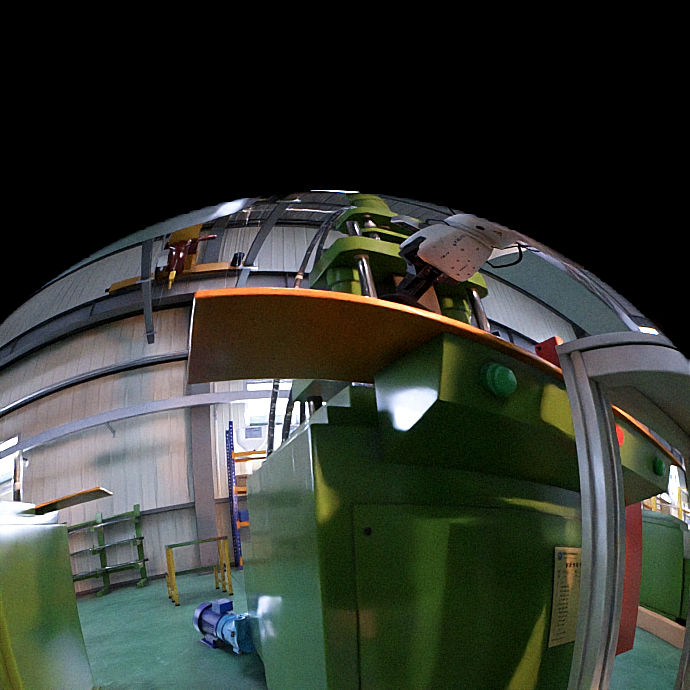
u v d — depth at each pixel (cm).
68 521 427.2
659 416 24.9
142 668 164.4
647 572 199.3
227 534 518.7
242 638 165.9
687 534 159.8
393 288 55.6
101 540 434.9
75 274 170.6
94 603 373.2
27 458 356.2
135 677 154.5
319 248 74.2
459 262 21.2
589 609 34.3
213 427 456.0
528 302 488.8
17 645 69.4
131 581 490.2
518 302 484.2
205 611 186.9
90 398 367.8
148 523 474.0
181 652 181.8
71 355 314.8
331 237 331.1
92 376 341.5
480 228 10.7
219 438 465.1
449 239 16.3
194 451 420.3
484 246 16.2
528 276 107.7
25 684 71.6
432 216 198.3
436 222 229.8
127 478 440.0
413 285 27.2
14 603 68.8
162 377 397.5
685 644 43.2
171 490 468.1
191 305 350.0
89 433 391.0
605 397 23.5
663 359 9.7
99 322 294.4
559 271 73.2
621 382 19.7
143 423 417.6
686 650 43.0
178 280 276.1
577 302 113.1
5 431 320.8
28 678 73.9
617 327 115.1
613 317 100.3
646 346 10.8
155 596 355.7
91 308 239.5
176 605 292.8
